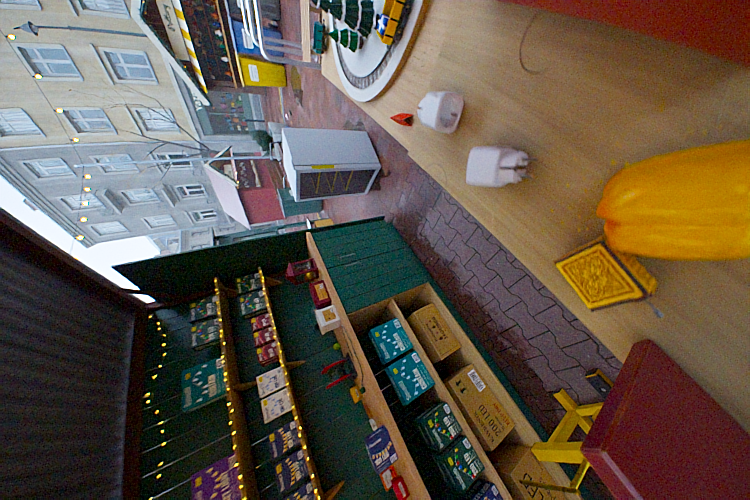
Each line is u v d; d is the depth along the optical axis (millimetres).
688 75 143
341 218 3509
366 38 536
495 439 1191
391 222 2160
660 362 181
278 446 1095
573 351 991
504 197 295
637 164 154
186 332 1488
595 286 203
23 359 777
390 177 1965
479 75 279
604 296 198
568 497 1063
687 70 143
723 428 151
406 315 2030
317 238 1697
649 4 109
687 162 122
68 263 1018
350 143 1956
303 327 1724
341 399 1469
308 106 3529
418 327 1587
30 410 741
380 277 1599
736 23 87
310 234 1692
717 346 163
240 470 986
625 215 145
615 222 165
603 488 1000
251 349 1529
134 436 1081
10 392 699
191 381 1189
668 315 186
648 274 189
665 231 131
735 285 149
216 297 1490
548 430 1205
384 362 1333
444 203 1473
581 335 945
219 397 1206
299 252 1902
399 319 1507
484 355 1454
